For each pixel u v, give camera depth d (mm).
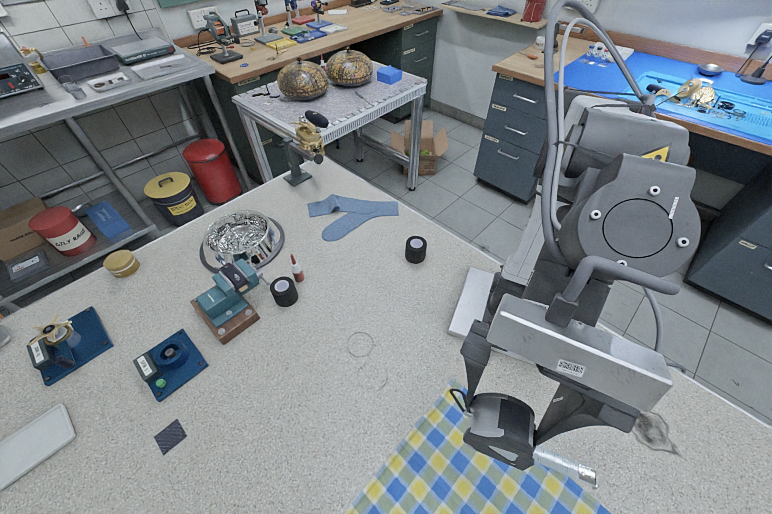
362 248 902
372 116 1580
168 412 629
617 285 1787
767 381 1444
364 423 614
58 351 700
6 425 616
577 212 192
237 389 656
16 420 622
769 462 568
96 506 536
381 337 728
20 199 1830
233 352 708
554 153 246
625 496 539
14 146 1706
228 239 920
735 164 1849
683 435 596
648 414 620
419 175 2459
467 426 304
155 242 924
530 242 556
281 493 545
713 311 1676
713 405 630
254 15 2087
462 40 2569
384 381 664
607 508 529
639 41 1848
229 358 699
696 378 1455
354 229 951
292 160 1050
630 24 1850
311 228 955
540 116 1771
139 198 2267
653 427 605
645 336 1589
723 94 1482
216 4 2007
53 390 658
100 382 668
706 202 2058
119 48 1675
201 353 707
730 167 1870
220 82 1840
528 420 286
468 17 2442
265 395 648
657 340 231
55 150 1828
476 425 289
